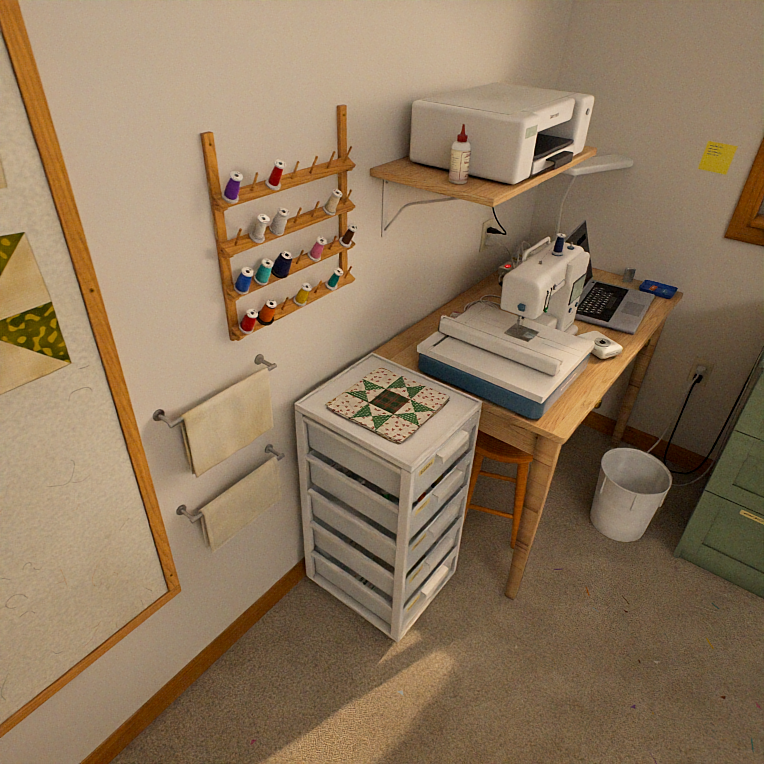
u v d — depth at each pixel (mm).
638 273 2302
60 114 890
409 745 1605
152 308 1143
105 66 915
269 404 1446
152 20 946
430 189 1420
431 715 1669
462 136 1358
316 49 1228
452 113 1408
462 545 2157
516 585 1928
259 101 1163
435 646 1836
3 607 1102
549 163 1502
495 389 1582
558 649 1841
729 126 1922
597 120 2151
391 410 1531
